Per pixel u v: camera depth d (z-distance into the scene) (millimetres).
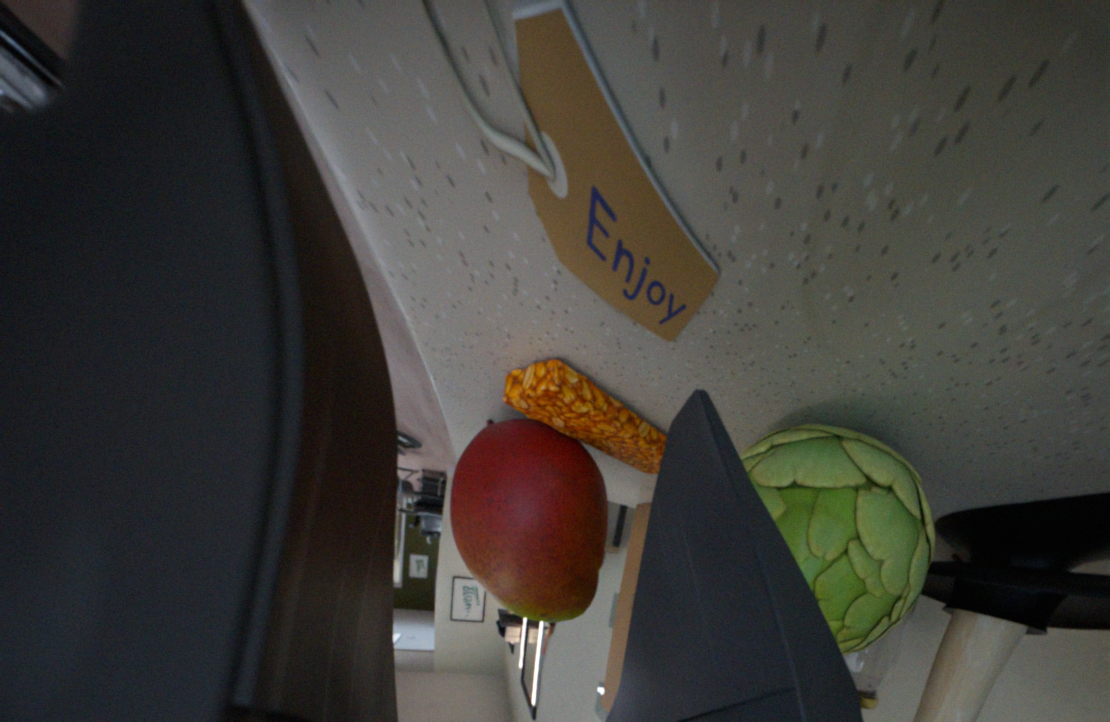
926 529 115
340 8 67
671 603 80
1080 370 85
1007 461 116
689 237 69
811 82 55
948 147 58
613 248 75
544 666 2193
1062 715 248
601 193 68
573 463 172
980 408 96
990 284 70
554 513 178
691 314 86
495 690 4456
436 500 4483
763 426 146
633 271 78
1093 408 94
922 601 353
